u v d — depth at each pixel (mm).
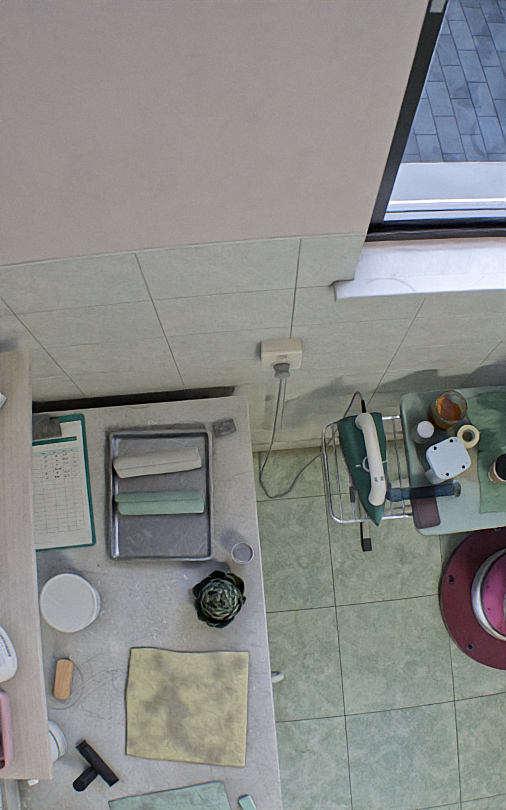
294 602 2510
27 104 704
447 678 2432
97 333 1385
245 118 775
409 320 1458
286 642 2475
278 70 697
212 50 658
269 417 2181
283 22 625
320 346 1576
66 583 1574
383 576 2528
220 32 633
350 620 2491
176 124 775
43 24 591
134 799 1520
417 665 2447
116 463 1670
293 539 2565
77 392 1757
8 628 1195
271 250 1107
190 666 1601
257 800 1525
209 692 1587
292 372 1749
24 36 602
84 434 1740
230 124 784
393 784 2338
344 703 2418
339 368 1748
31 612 1202
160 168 860
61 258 1064
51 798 1523
